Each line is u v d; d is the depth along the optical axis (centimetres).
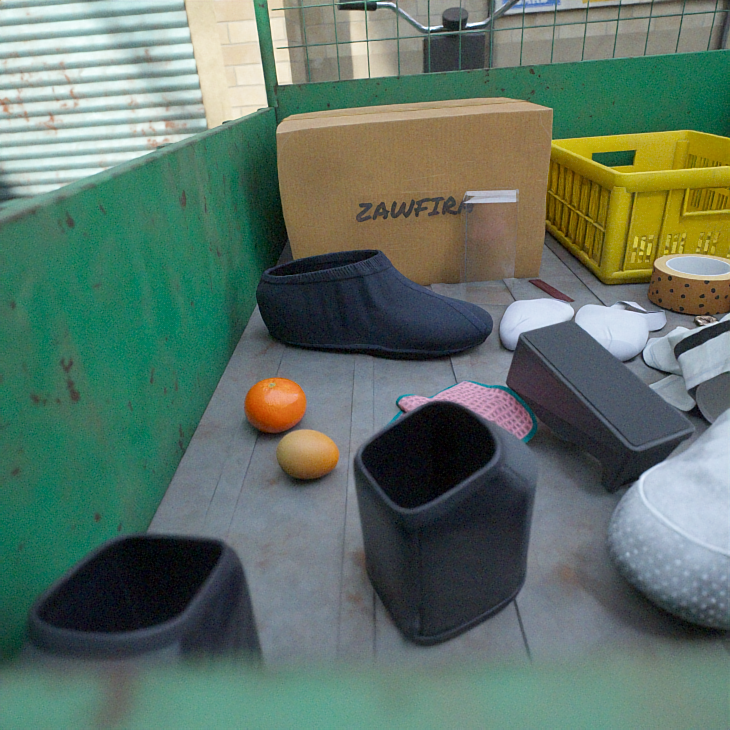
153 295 48.9
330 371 67.2
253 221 89.0
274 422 53.7
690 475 35.5
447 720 5.6
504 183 82.8
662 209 79.4
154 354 48.5
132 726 5.8
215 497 48.0
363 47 293.2
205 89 304.4
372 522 33.9
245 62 244.7
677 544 31.3
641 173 76.4
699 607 30.7
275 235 106.8
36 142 318.2
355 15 286.3
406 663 6.2
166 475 49.6
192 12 287.1
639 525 33.2
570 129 114.2
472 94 111.4
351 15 286.4
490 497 30.8
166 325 51.5
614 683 5.8
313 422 57.7
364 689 6.0
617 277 83.7
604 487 45.3
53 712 6.0
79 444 36.1
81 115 311.7
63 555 33.7
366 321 67.6
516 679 5.9
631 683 5.8
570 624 35.3
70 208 36.5
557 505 44.6
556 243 104.6
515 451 32.7
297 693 6.0
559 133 114.6
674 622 34.9
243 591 28.1
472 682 5.9
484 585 33.9
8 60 299.1
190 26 290.1
